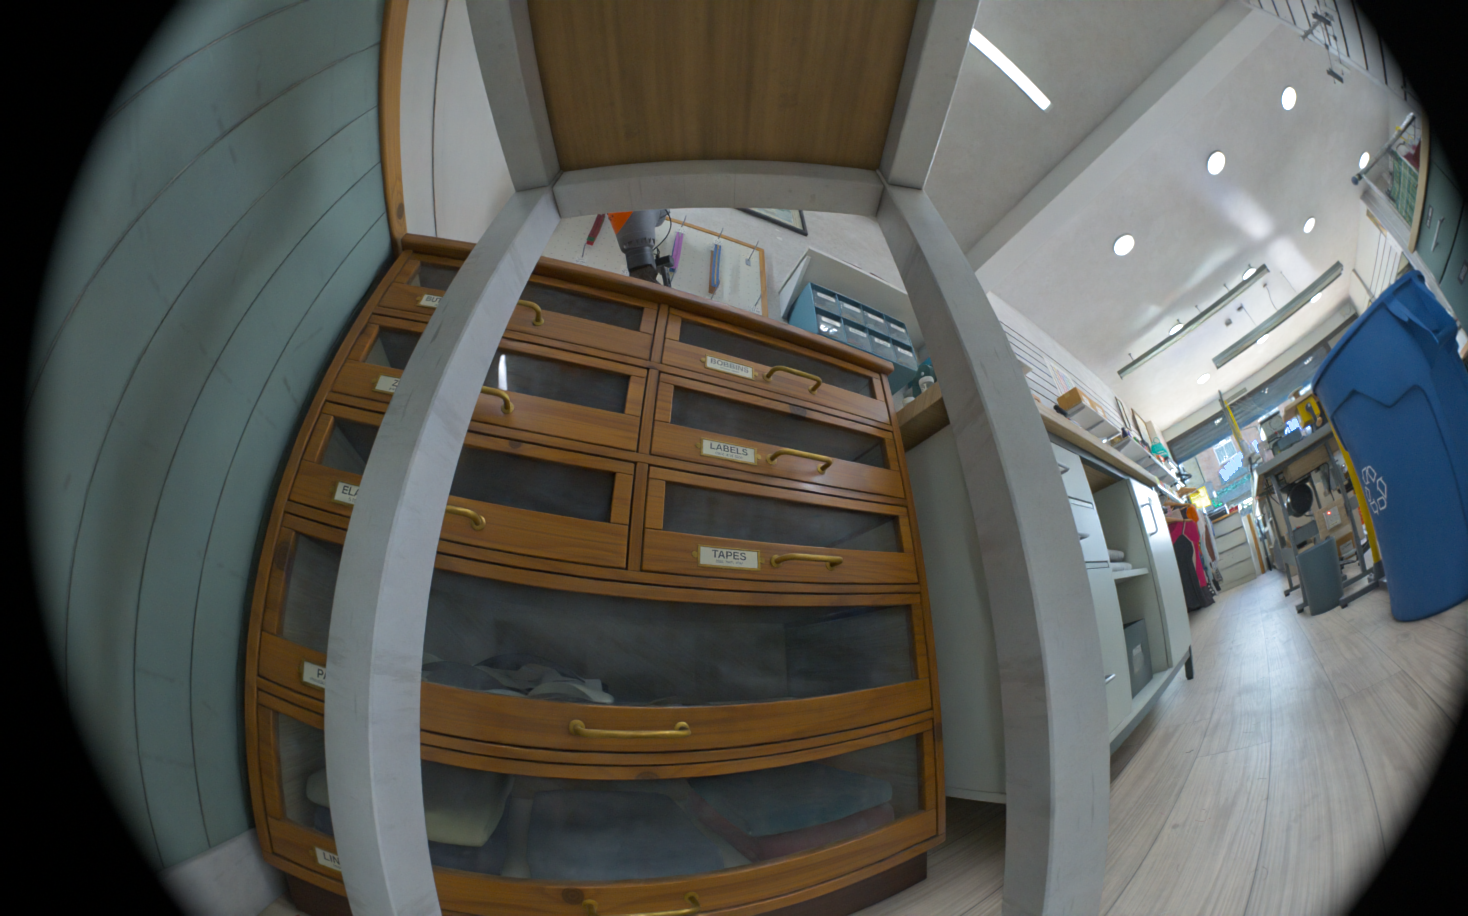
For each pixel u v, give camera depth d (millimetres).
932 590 688
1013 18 1075
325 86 140
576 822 398
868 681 638
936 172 2028
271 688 170
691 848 371
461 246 473
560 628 706
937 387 715
